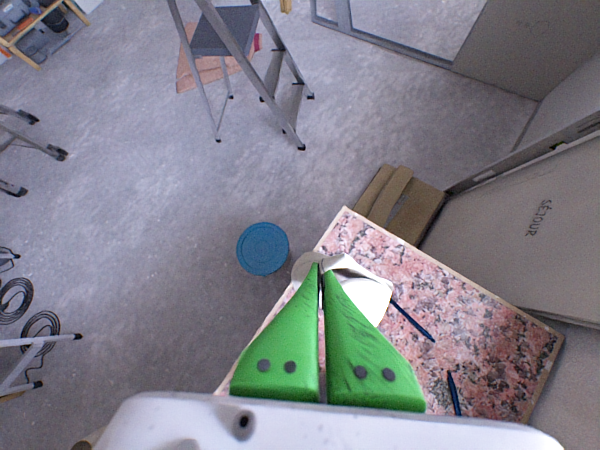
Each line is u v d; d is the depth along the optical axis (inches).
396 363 3.04
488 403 17.65
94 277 58.36
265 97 46.66
